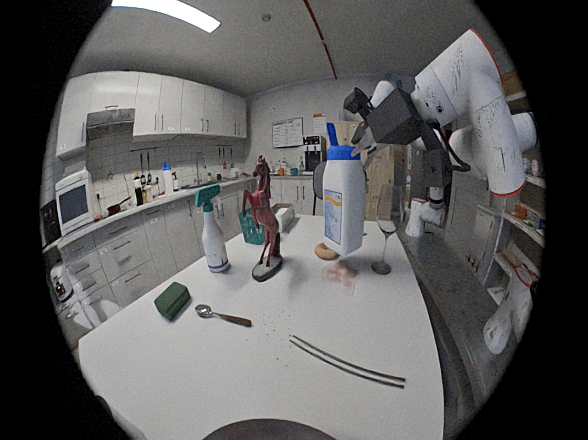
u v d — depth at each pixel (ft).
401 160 6.013
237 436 0.217
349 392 0.463
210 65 4.775
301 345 0.773
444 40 1.635
